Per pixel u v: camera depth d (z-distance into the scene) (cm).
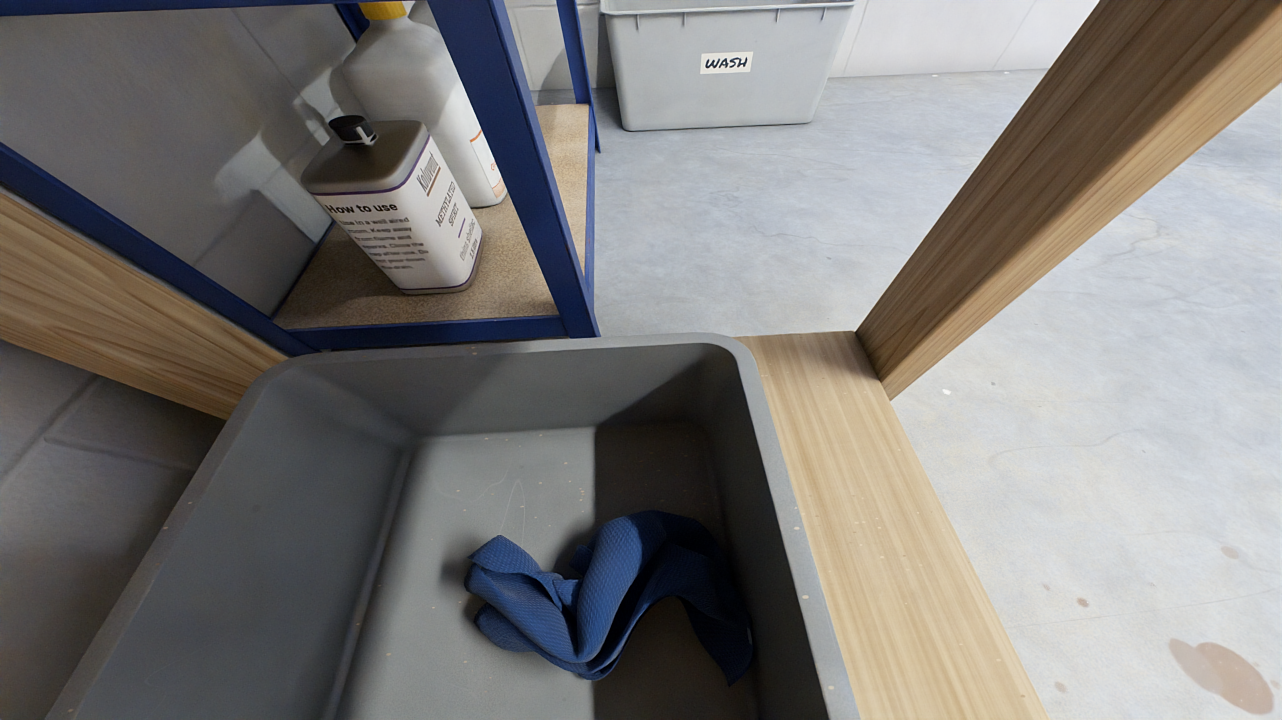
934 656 30.5
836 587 33.3
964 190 31.3
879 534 35.7
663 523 34.7
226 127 53.1
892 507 37.1
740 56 96.0
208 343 39.3
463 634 31.5
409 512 37.2
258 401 27.1
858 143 105.3
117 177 41.3
